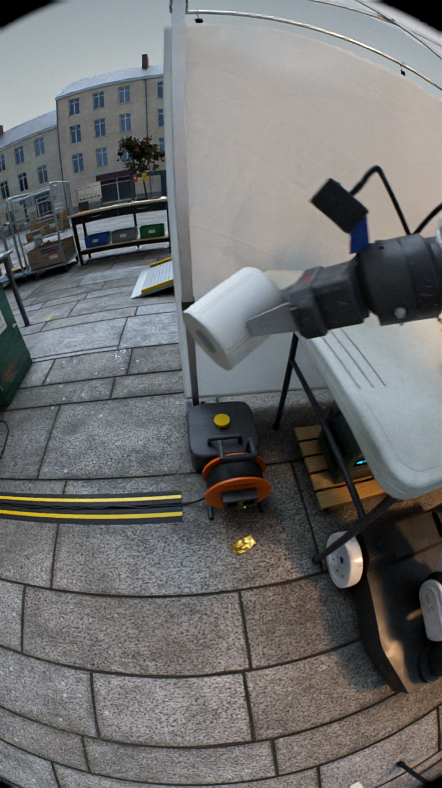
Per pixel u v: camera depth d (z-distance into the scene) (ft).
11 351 4.690
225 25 0.676
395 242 0.604
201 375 4.040
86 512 3.162
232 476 2.754
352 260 0.743
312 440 3.864
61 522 3.050
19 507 3.093
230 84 1.348
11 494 3.248
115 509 3.253
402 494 0.951
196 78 1.257
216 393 4.334
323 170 2.140
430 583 1.589
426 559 2.090
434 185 1.997
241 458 2.630
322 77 1.213
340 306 0.757
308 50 0.886
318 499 3.158
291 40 0.789
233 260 2.849
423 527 2.308
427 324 1.919
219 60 1.099
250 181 2.210
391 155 1.819
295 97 1.486
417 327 1.850
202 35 0.801
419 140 1.555
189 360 3.590
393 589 1.944
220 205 2.367
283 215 2.541
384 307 0.683
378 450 1.041
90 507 3.195
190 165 2.014
